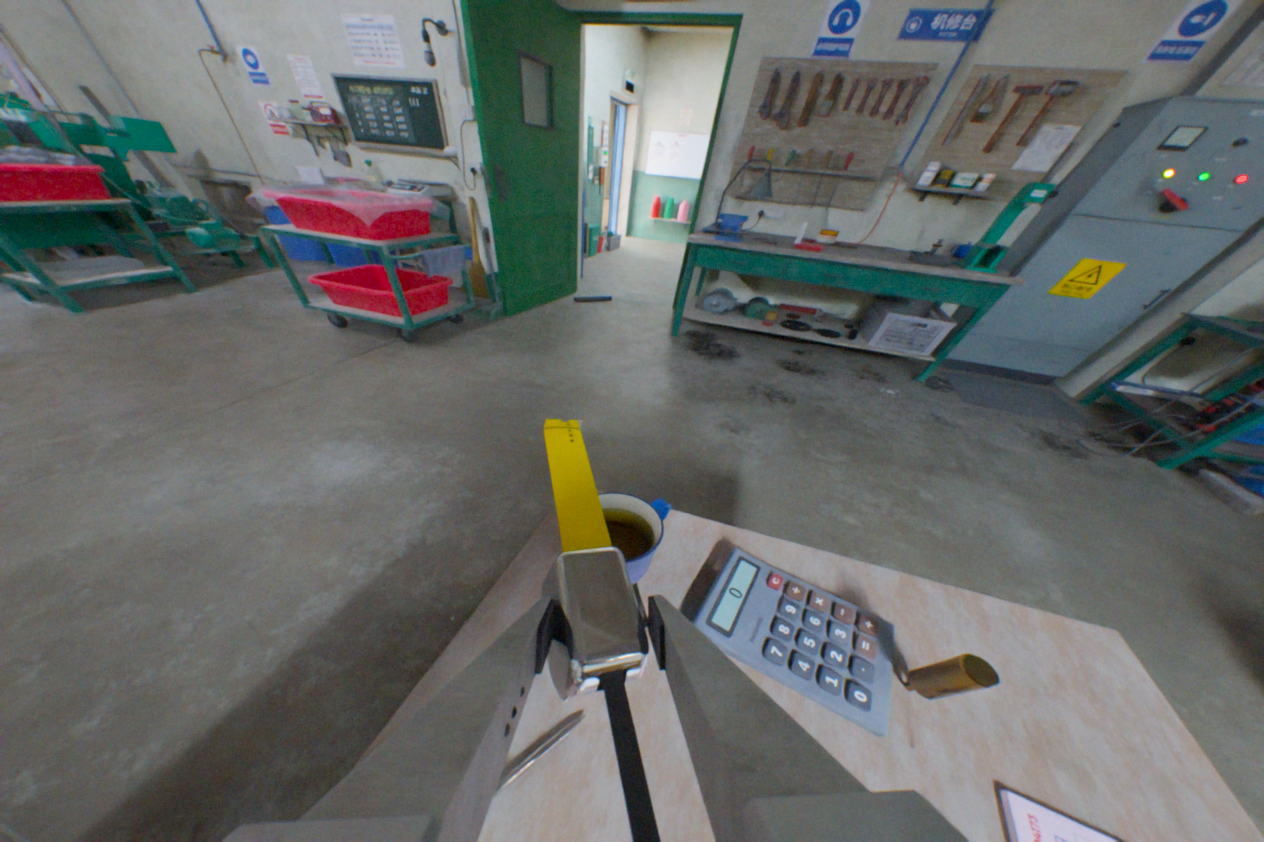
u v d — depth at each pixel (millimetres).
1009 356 2493
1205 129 1639
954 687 283
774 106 2204
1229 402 1740
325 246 3484
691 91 5019
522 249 2604
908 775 281
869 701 306
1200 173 1734
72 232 2472
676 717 299
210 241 2889
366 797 54
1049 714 323
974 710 321
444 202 3132
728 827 59
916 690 312
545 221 2682
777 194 2491
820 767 60
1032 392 2439
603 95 4311
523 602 366
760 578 393
